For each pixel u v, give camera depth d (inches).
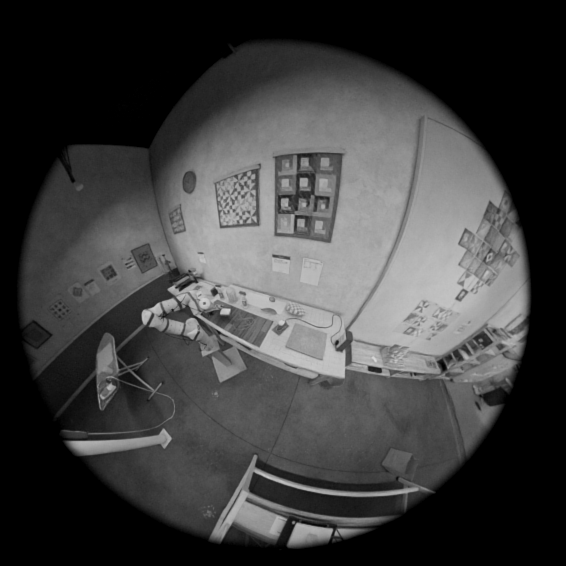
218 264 63.76
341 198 23.34
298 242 38.12
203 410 33.59
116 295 42.07
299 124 11.71
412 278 22.58
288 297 56.20
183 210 48.12
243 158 23.69
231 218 41.39
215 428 27.54
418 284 21.93
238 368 55.95
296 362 30.99
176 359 53.70
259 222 38.54
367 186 17.55
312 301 51.35
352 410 32.56
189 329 27.43
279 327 40.40
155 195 47.46
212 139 18.71
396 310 31.47
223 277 69.22
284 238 39.32
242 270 58.29
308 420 32.92
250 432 28.53
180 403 32.92
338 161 16.31
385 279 28.64
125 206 30.25
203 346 36.99
